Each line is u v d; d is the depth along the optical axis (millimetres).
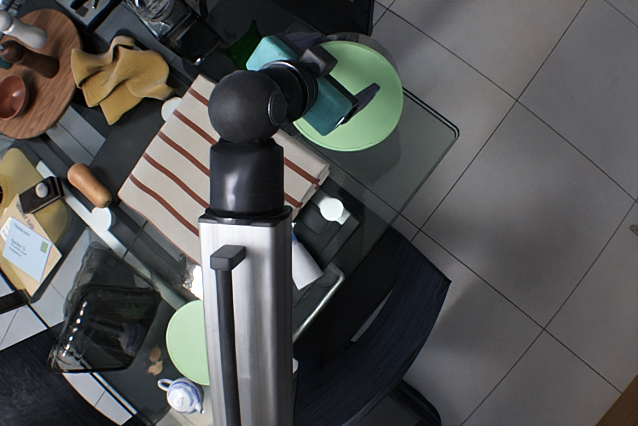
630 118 1564
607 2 1581
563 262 1597
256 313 440
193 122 1003
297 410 997
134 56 1006
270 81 422
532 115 1625
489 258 1640
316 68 513
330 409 910
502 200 1637
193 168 1014
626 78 1567
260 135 425
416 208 1684
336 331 1251
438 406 1653
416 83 1692
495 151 1644
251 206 424
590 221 1584
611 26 1578
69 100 1041
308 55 510
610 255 1568
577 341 1579
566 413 1575
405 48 1701
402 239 1213
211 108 418
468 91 1663
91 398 1875
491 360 1628
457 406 1642
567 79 1605
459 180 1662
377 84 659
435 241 1672
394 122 699
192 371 918
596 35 1588
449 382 1649
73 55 988
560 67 1610
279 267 445
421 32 1693
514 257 1626
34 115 1054
